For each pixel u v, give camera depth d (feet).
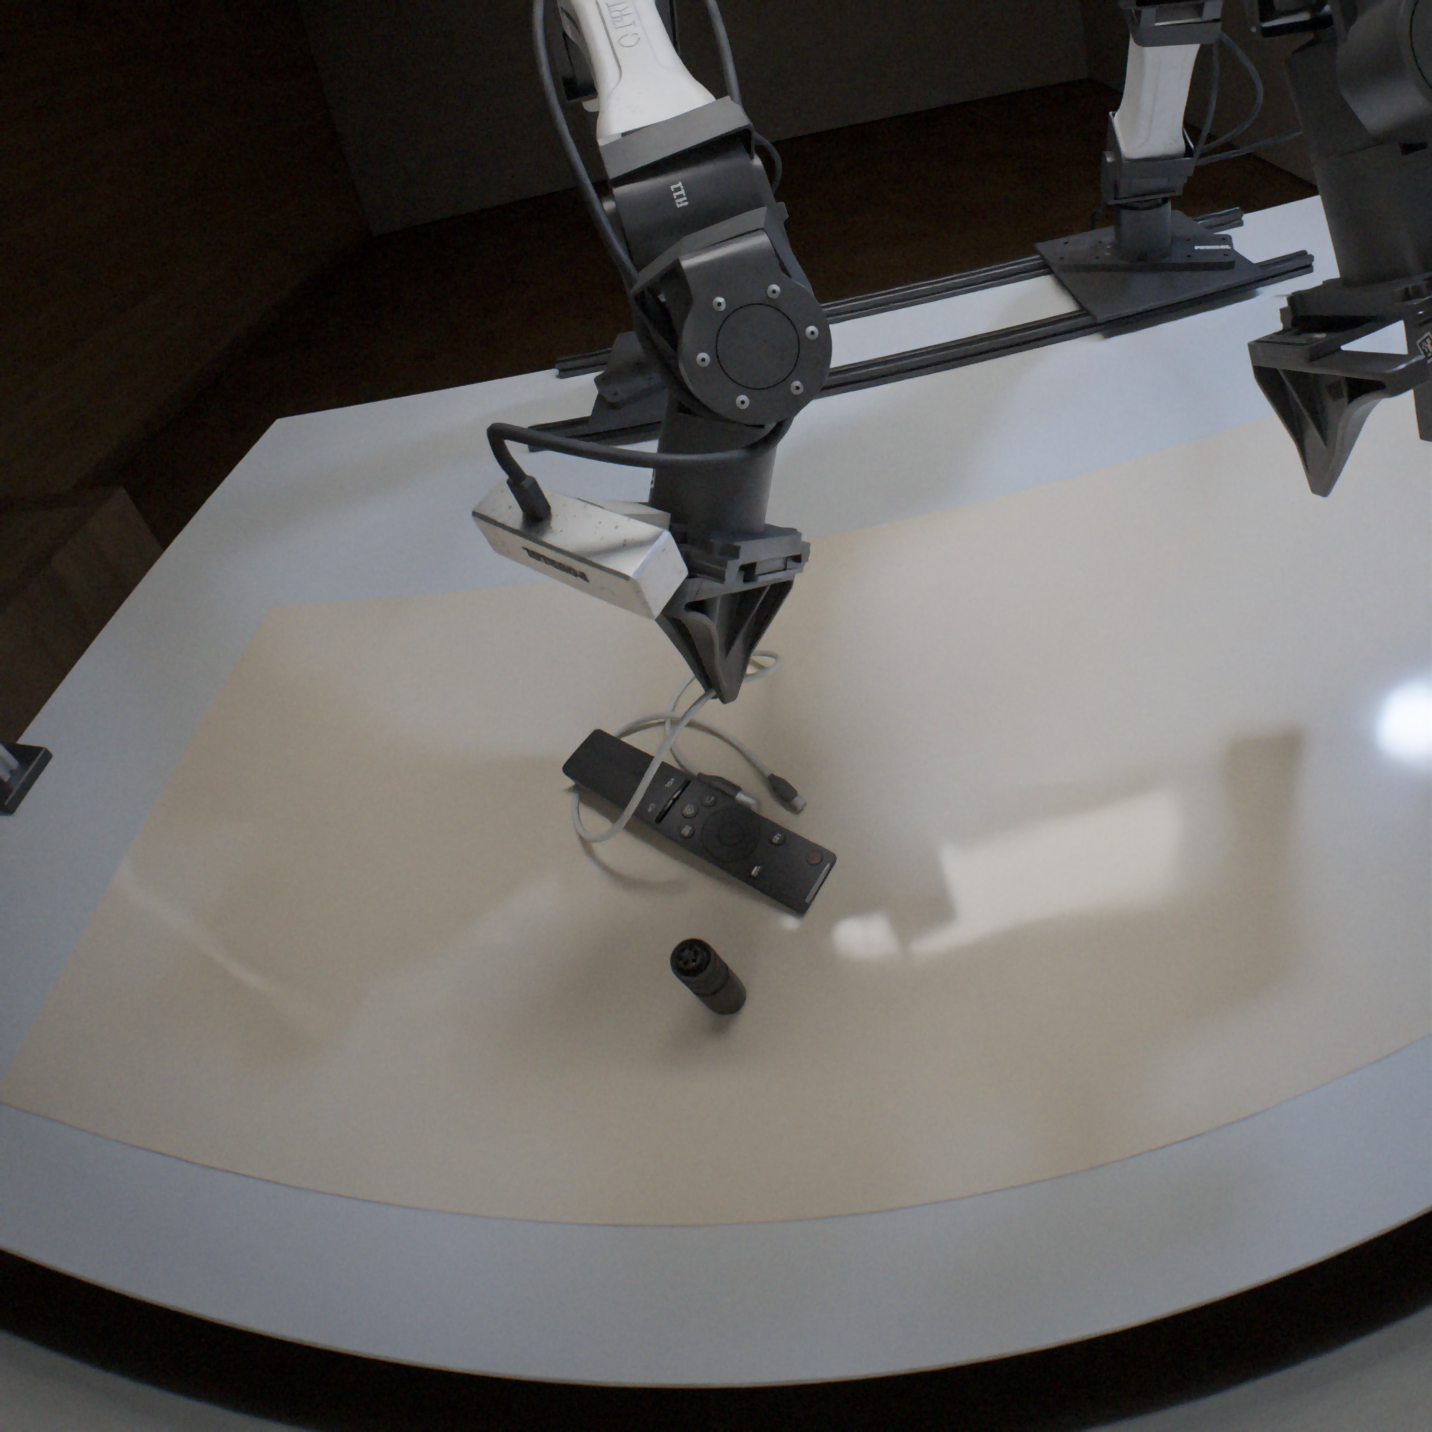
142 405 8.869
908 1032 0.794
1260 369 1.103
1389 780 0.940
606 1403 0.707
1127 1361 0.614
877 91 16.678
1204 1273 0.426
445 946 0.958
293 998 0.833
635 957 0.947
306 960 0.904
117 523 5.614
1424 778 0.917
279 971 0.876
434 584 1.887
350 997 0.851
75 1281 0.819
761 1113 0.705
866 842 1.105
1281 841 0.920
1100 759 1.159
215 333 10.827
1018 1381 0.652
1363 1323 0.406
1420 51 0.709
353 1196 0.558
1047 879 0.979
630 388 2.496
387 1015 0.829
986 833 1.080
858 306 2.891
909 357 2.456
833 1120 0.688
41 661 4.271
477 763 1.337
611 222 1.173
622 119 1.259
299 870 1.077
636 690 1.494
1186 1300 0.406
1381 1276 0.576
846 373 2.442
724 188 1.186
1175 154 2.318
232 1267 0.439
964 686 1.376
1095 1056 0.708
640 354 2.780
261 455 2.678
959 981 0.854
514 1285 0.482
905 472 2.040
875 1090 0.721
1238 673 1.237
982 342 2.449
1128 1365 0.586
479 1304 0.456
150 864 1.039
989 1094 0.691
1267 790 1.008
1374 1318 0.407
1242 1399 0.323
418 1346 0.401
